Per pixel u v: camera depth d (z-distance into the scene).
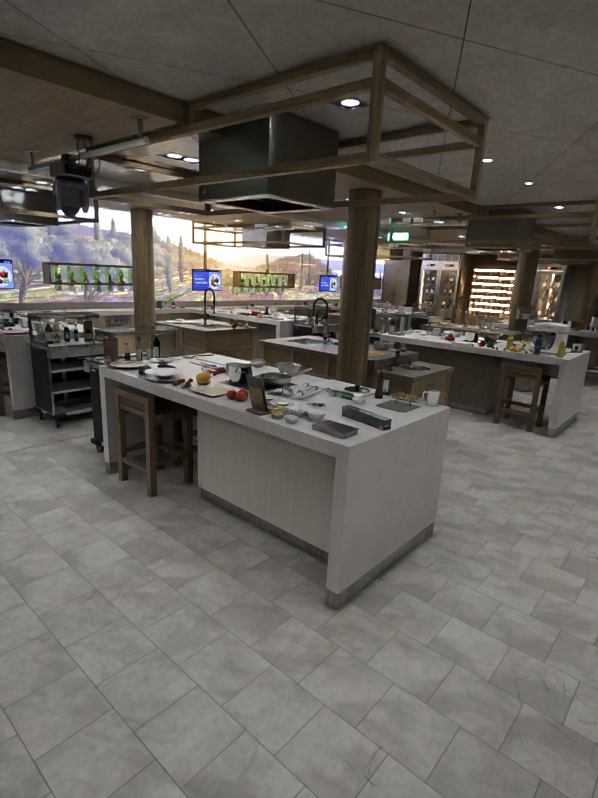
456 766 1.748
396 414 2.865
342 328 4.708
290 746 1.791
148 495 3.690
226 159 2.878
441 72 2.093
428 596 2.678
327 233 9.220
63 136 3.037
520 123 2.706
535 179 4.123
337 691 2.038
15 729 1.804
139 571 2.772
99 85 2.280
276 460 3.045
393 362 5.085
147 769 1.684
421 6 1.594
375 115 1.912
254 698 1.985
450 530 3.397
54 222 5.835
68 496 3.617
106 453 4.001
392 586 2.749
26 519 3.267
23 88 2.221
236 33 1.838
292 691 2.027
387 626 2.432
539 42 1.792
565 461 4.847
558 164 3.576
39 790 1.601
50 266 7.656
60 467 4.119
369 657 2.228
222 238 10.337
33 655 2.146
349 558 2.508
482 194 4.949
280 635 2.336
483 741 1.848
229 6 1.652
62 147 3.331
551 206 5.229
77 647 2.203
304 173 2.890
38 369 5.077
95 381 4.219
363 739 1.832
